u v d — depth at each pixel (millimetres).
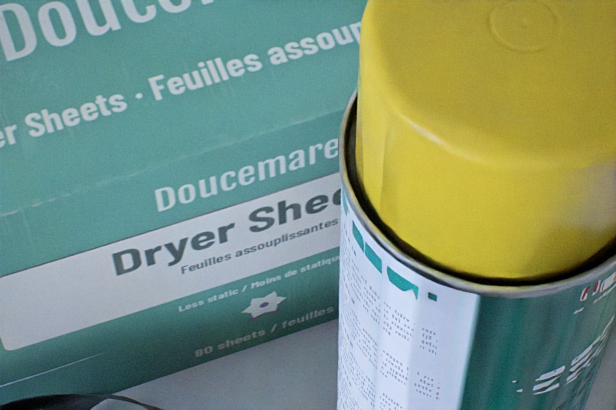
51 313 394
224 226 389
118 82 371
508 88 263
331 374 449
